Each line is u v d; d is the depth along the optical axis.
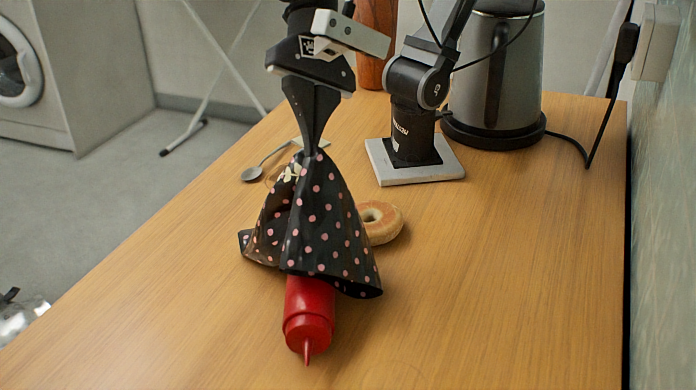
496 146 0.993
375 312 0.691
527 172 0.941
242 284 0.735
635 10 1.612
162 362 0.635
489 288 0.722
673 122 0.644
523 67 0.946
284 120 1.108
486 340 0.653
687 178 0.519
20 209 2.514
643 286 0.631
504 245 0.790
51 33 2.573
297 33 0.668
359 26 0.636
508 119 0.980
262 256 0.720
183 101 3.227
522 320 0.677
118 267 0.766
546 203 0.869
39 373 0.626
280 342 0.656
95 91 2.870
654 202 0.665
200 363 0.633
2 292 2.088
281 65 0.649
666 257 0.543
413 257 0.773
